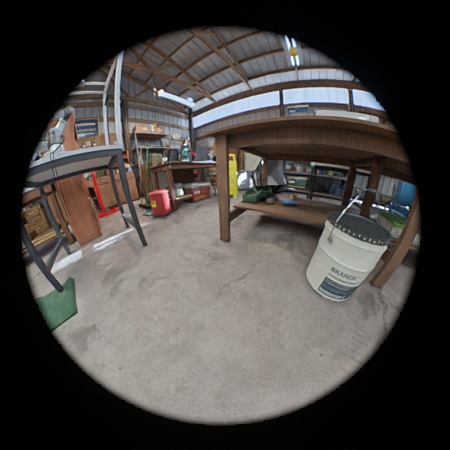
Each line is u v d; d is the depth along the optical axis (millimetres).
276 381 207
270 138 548
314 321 372
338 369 164
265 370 249
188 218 1570
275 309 467
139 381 190
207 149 4448
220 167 770
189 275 698
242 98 2805
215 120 3824
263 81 2213
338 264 390
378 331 193
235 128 550
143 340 339
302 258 757
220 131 596
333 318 353
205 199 2536
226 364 284
